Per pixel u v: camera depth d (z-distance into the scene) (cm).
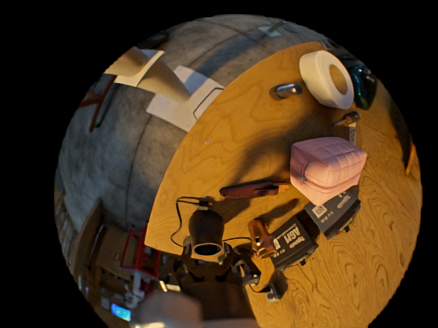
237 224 35.0
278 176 26.7
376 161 22.2
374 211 20.9
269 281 44.4
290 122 18.4
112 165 72.7
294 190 31.2
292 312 27.0
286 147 22.0
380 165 20.1
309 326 16.6
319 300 22.9
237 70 55.3
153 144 81.5
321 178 16.1
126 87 28.7
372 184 23.8
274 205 33.2
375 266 11.9
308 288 29.8
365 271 14.9
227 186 25.3
